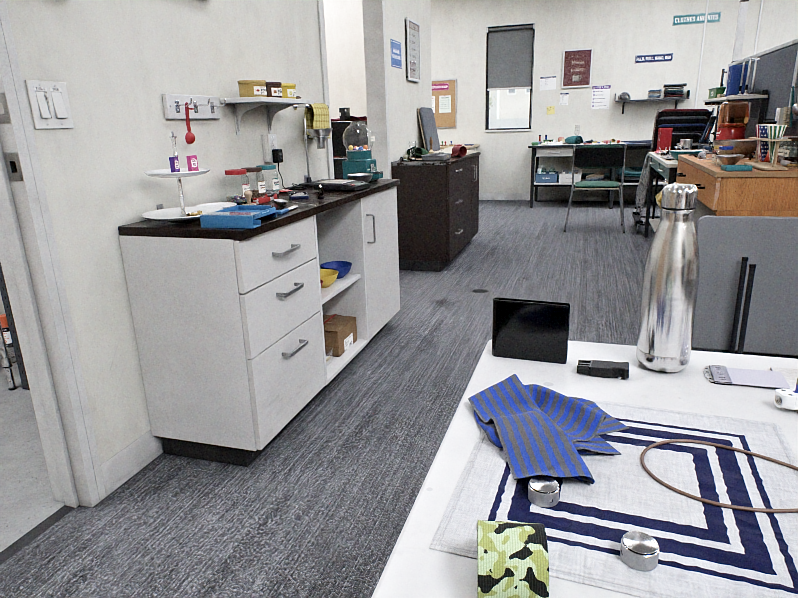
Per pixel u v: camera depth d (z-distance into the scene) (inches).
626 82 286.53
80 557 61.44
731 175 104.69
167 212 76.33
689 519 20.68
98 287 68.77
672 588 17.73
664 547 19.39
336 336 100.08
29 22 58.81
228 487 72.29
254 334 70.81
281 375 77.90
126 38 70.81
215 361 72.11
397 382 99.81
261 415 73.53
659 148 184.72
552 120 301.22
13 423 90.07
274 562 59.72
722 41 270.54
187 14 81.01
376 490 70.75
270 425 75.87
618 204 291.11
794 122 125.24
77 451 67.40
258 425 73.03
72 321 65.57
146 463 77.73
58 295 63.11
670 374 32.22
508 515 21.11
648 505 21.46
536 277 162.89
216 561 60.14
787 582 17.88
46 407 66.07
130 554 61.58
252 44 96.61
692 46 274.47
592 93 292.22
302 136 115.07
